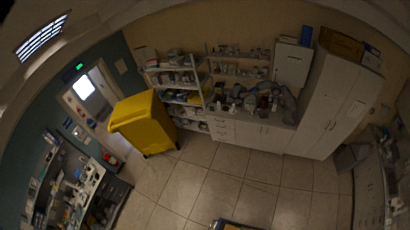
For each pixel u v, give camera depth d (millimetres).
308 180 1946
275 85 1391
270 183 2079
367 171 1248
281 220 1640
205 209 1966
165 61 1839
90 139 1837
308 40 1053
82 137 1642
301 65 1275
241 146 2636
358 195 1281
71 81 1279
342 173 1808
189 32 1668
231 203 1978
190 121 2970
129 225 1804
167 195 2183
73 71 1235
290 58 1274
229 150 2619
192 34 1685
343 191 1590
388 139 964
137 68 2576
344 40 675
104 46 1650
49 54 553
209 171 2400
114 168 2447
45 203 756
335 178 1803
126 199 2157
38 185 663
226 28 1475
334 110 1212
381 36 450
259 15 1189
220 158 2538
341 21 738
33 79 506
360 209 1071
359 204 1154
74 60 1210
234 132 2260
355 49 663
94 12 818
